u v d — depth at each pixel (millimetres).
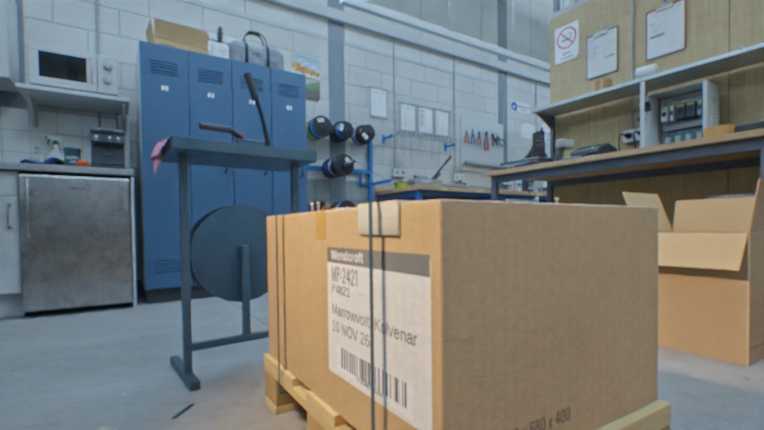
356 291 718
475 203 554
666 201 2645
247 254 1471
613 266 741
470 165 5145
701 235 1548
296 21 3881
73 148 2680
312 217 880
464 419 549
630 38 2789
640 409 799
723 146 1809
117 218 2607
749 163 2233
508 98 5548
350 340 742
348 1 3588
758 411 1094
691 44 2512
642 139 2247
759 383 1286
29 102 2630
